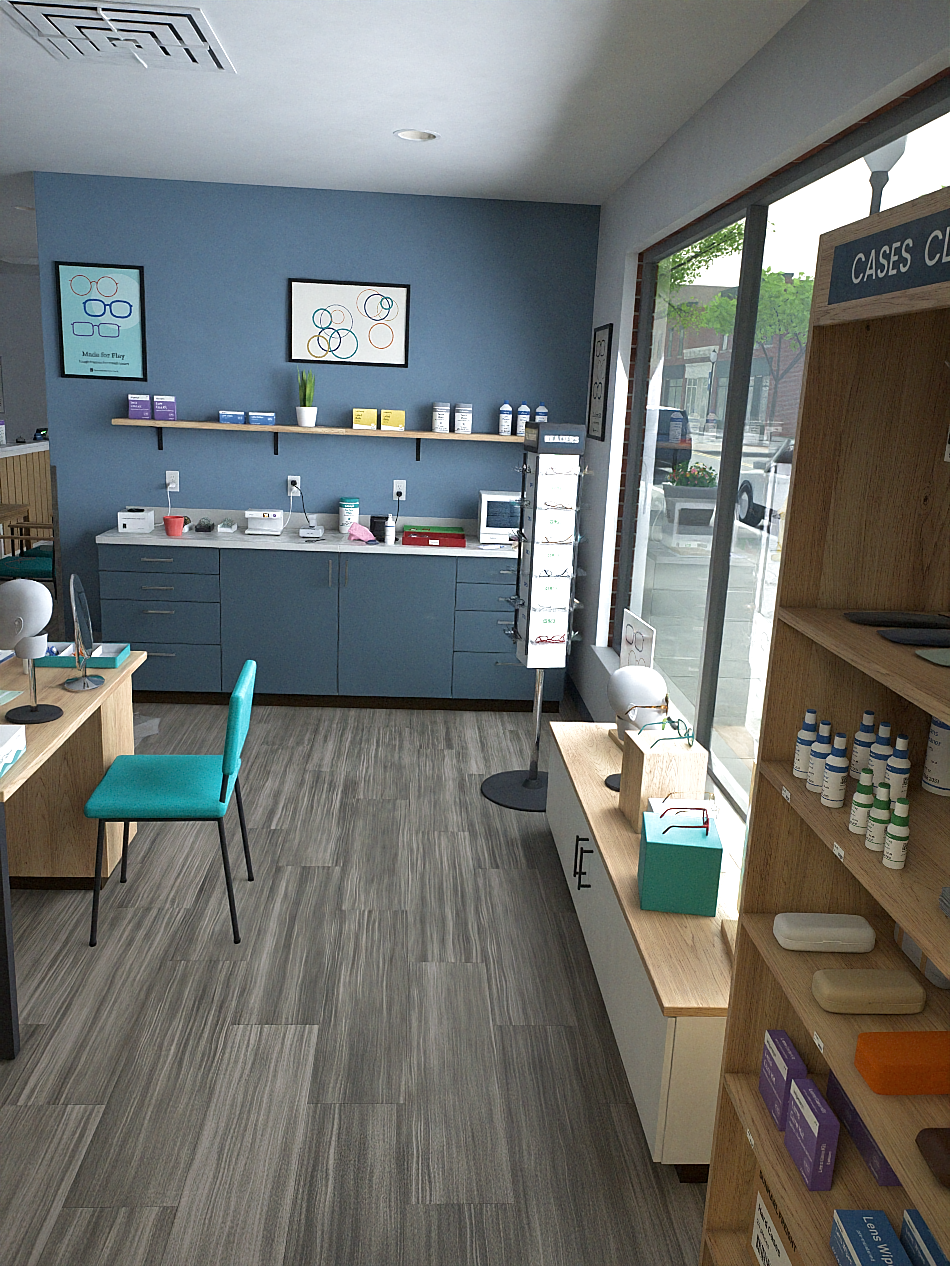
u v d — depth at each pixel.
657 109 3.591
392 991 2.953
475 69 3.236
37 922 3.238
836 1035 1.502
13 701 3.022
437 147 4.302
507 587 5.335
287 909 3.384
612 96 3.460
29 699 3.047
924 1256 1.477
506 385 5.631
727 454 3.416
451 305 5.513
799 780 1.689
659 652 7.033
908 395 1.638
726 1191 1.993
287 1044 2.697
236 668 5.357
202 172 5.062
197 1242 2.072
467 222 5.416
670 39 2.890
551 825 3.931
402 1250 2.074
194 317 5.453
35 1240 2.061
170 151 4.625
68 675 3.304
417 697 5.524
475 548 5.306
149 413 5.444
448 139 4.156
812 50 2.541
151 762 3.351
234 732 3.006
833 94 2.402
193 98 3.729
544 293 5.525
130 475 5.633
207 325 5.466
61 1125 2.375
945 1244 1.147
